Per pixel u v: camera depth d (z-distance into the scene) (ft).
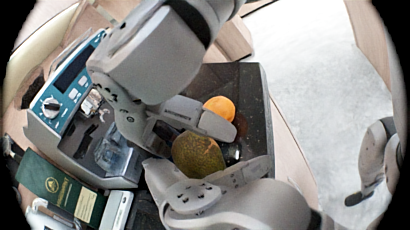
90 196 1.506
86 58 1.275
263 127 0.976
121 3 5.539
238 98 1.267
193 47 0.336
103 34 1.471
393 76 0.417
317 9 6.191
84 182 1.903
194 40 0.343
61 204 1.195
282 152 1.272
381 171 1.318
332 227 0.219
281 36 6.795
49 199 1.107
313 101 4.147
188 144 0.875
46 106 0.865
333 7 5.487
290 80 5.123
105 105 1.780
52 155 1.399
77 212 1.297
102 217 1.382
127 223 1.213
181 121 0.590
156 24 0.270
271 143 0.969
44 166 1.219
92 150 1.519
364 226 1.733
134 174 1.333
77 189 1.412
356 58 3.686
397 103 0.441
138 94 0.354
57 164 1.670
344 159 2.827
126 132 0.667
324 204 2.628
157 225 1.017
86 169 1.386
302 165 1.860
